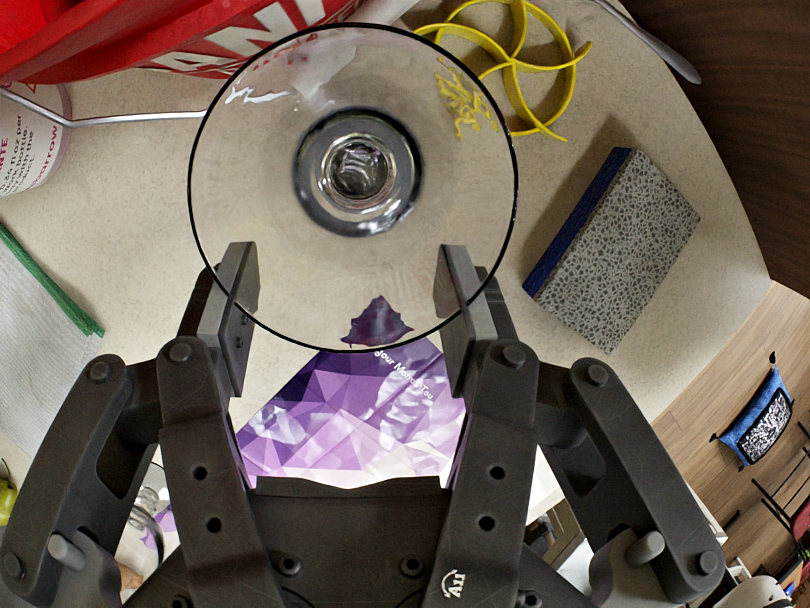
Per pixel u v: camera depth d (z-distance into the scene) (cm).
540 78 24.4
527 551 6.2
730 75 22.2
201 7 8.5
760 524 202.4
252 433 31.1
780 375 152.8
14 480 32.2
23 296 24.6
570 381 8.9
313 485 6.8
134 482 7.9
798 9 11.0
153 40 8.7
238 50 14.5
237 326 10.2
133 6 5.6
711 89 25.7
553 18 23.0
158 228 25.5
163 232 25.7
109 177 24.0
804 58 13.6
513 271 28.5
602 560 6.7
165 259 26.3
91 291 26.4
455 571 5.1
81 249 25.3
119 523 7.1
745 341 142.5
